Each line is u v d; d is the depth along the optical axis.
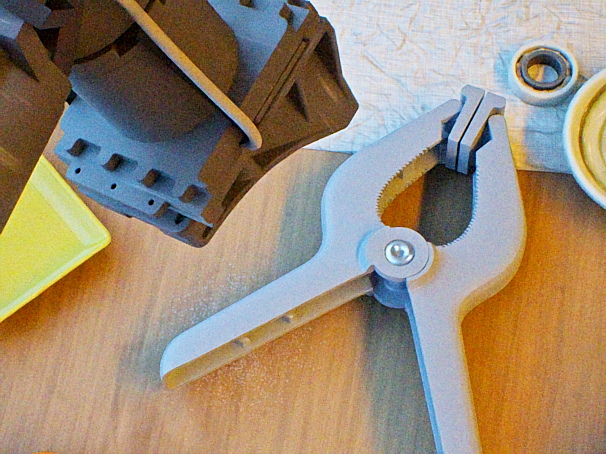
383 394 0.670
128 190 0.506
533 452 0.655
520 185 0.709
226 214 0.517
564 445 0.655
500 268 0.656
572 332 0.677
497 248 0.660
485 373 0.671
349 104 0.585
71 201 0.701
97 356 0.685
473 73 0.736
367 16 0.754
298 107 0.553
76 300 0.698
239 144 0.501
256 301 0.659
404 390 0.670
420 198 0.710
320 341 0.682
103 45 0.452
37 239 0.707
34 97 0.420
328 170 0.719
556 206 0.704
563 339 0.676
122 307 0.695
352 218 0.675
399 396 0.669
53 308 0.697
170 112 0.486
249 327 0.653
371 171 0.686
